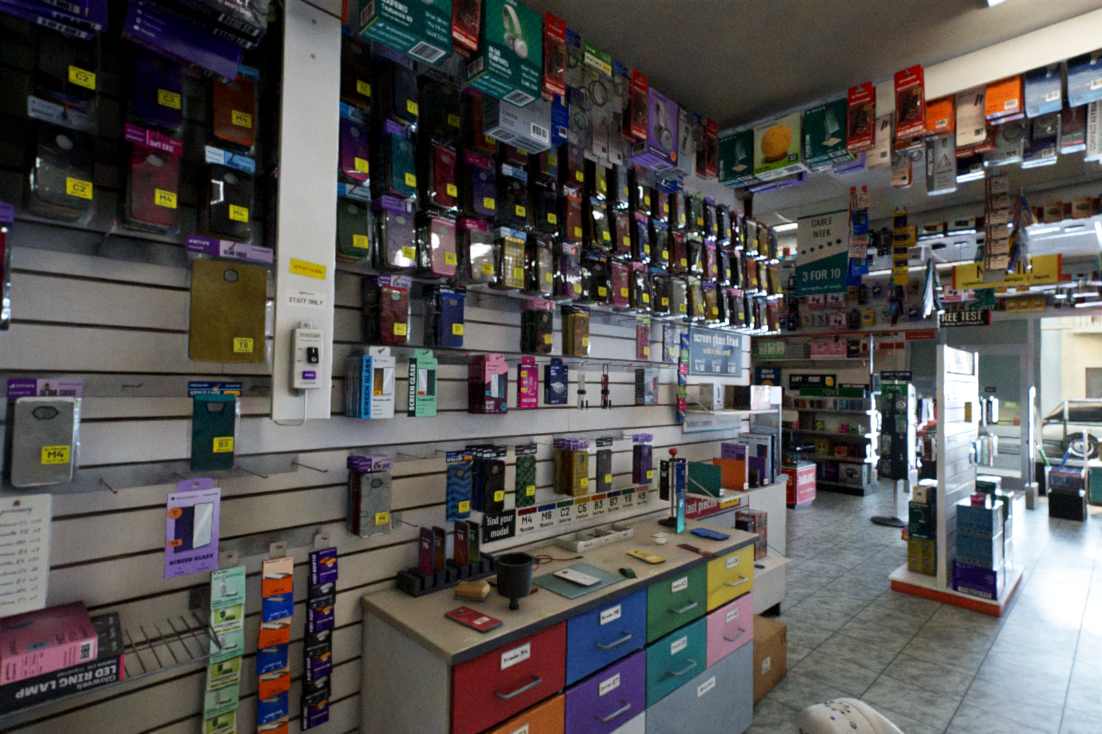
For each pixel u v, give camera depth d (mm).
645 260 2264
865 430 7888
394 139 1481
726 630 2171
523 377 1852
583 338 2064
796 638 3292
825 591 4056
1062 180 3752
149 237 1262
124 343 1230
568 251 1958
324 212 1137
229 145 1226
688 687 1980
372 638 1559
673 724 1913
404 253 1498
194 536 1148
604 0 1380
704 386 2739
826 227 4179
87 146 1055
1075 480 6792
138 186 1096
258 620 1415
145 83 1109
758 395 2976
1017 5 1381
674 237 2420
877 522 6134
